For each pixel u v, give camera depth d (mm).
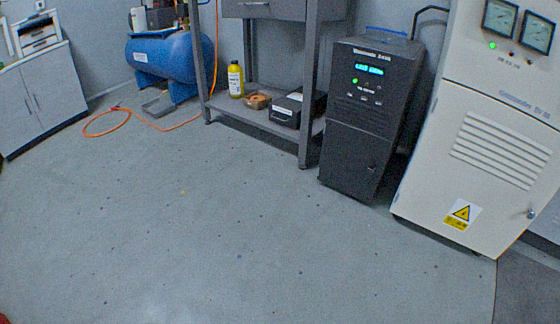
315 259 745
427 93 1000
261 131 1398
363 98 700
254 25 1438
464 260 669
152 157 1192
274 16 796
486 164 501
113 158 1180
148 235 797
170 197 964
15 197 851
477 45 394
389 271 686
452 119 524
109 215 855
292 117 1077
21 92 1056
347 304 608
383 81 635
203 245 783
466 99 475
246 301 624
